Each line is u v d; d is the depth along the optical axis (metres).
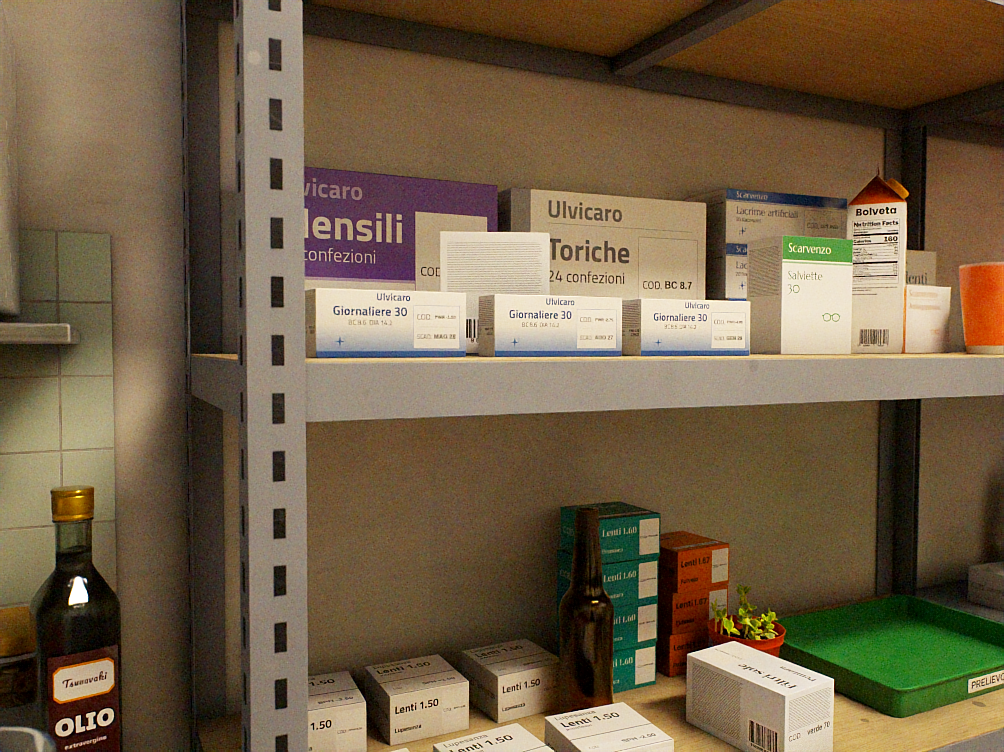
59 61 0.839
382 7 0.948
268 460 0.549
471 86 1.035
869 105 1.326
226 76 0.909
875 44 1.062
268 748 0.556
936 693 0.947
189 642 0.905
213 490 0.915
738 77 1.194
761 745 0.828
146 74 0.874
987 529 1.505
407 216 0.901
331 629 0.983
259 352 0.543
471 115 1.036
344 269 0.872
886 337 1.039
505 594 1.082
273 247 0.545
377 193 0.885
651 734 0.772
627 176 1.140
